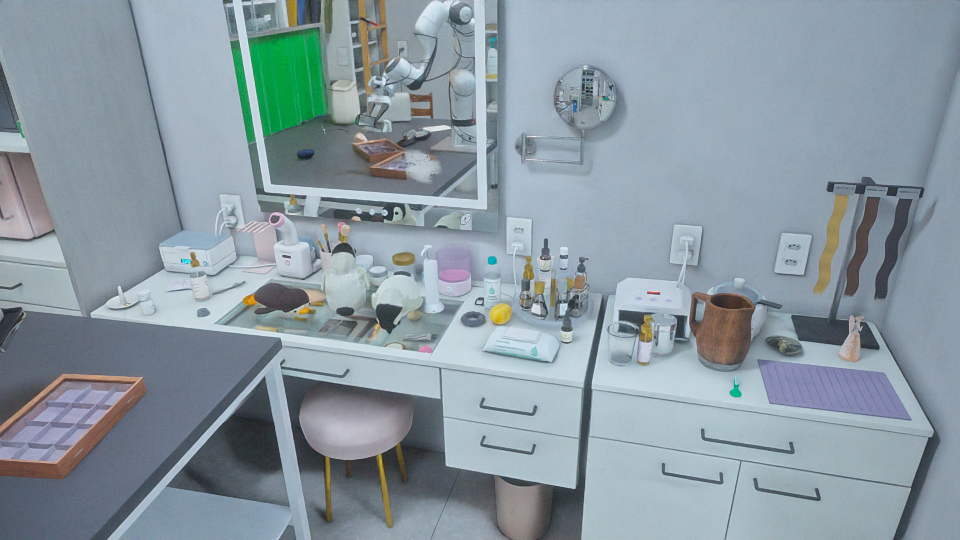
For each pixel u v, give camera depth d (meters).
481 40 1.762
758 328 1.754
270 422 2.665
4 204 2.001
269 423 2.660
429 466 2.418
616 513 1.754
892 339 1.760
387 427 1.966
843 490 1.541
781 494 1.546
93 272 1.980
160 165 2.206
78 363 1.587
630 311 1.901
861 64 1.584
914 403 1.504
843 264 1.738
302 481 2.356
